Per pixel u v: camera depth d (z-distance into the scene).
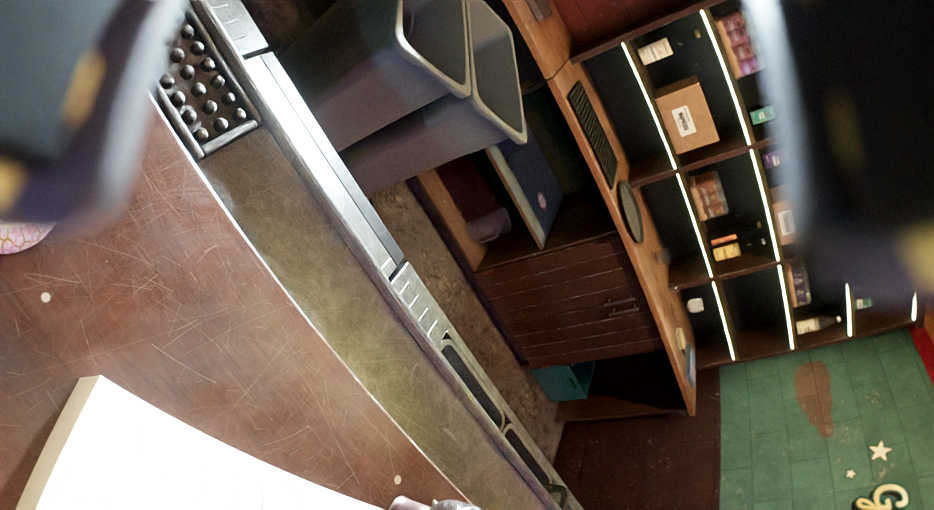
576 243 1.999
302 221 0.419
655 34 1.855
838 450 1.640
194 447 0.189
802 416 1.920
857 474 1.483
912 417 1.477
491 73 1.487
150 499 0.163
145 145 0.285
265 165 0.399
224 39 0.369
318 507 0.232
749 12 1.618
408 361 0.483
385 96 1.119
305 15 1.911
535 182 2.235
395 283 0.848
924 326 1.760
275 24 1.764
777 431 1.951
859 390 1.797
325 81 1.133
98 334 0.232
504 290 2.298
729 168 2.046
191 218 0.305
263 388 0.318
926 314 1.799
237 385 0.302
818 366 2.083
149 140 0.288
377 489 0.373
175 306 0.280
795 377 2.133
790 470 1.734
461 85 1.095
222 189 0.357
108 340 0.237
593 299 2.109
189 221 0.303
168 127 0.303
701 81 1.883
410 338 0.495
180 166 0.306
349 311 0.438
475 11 1.403
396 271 0.879
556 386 2.702
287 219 0.406
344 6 1.223
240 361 0.309
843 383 1.895
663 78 1.952
